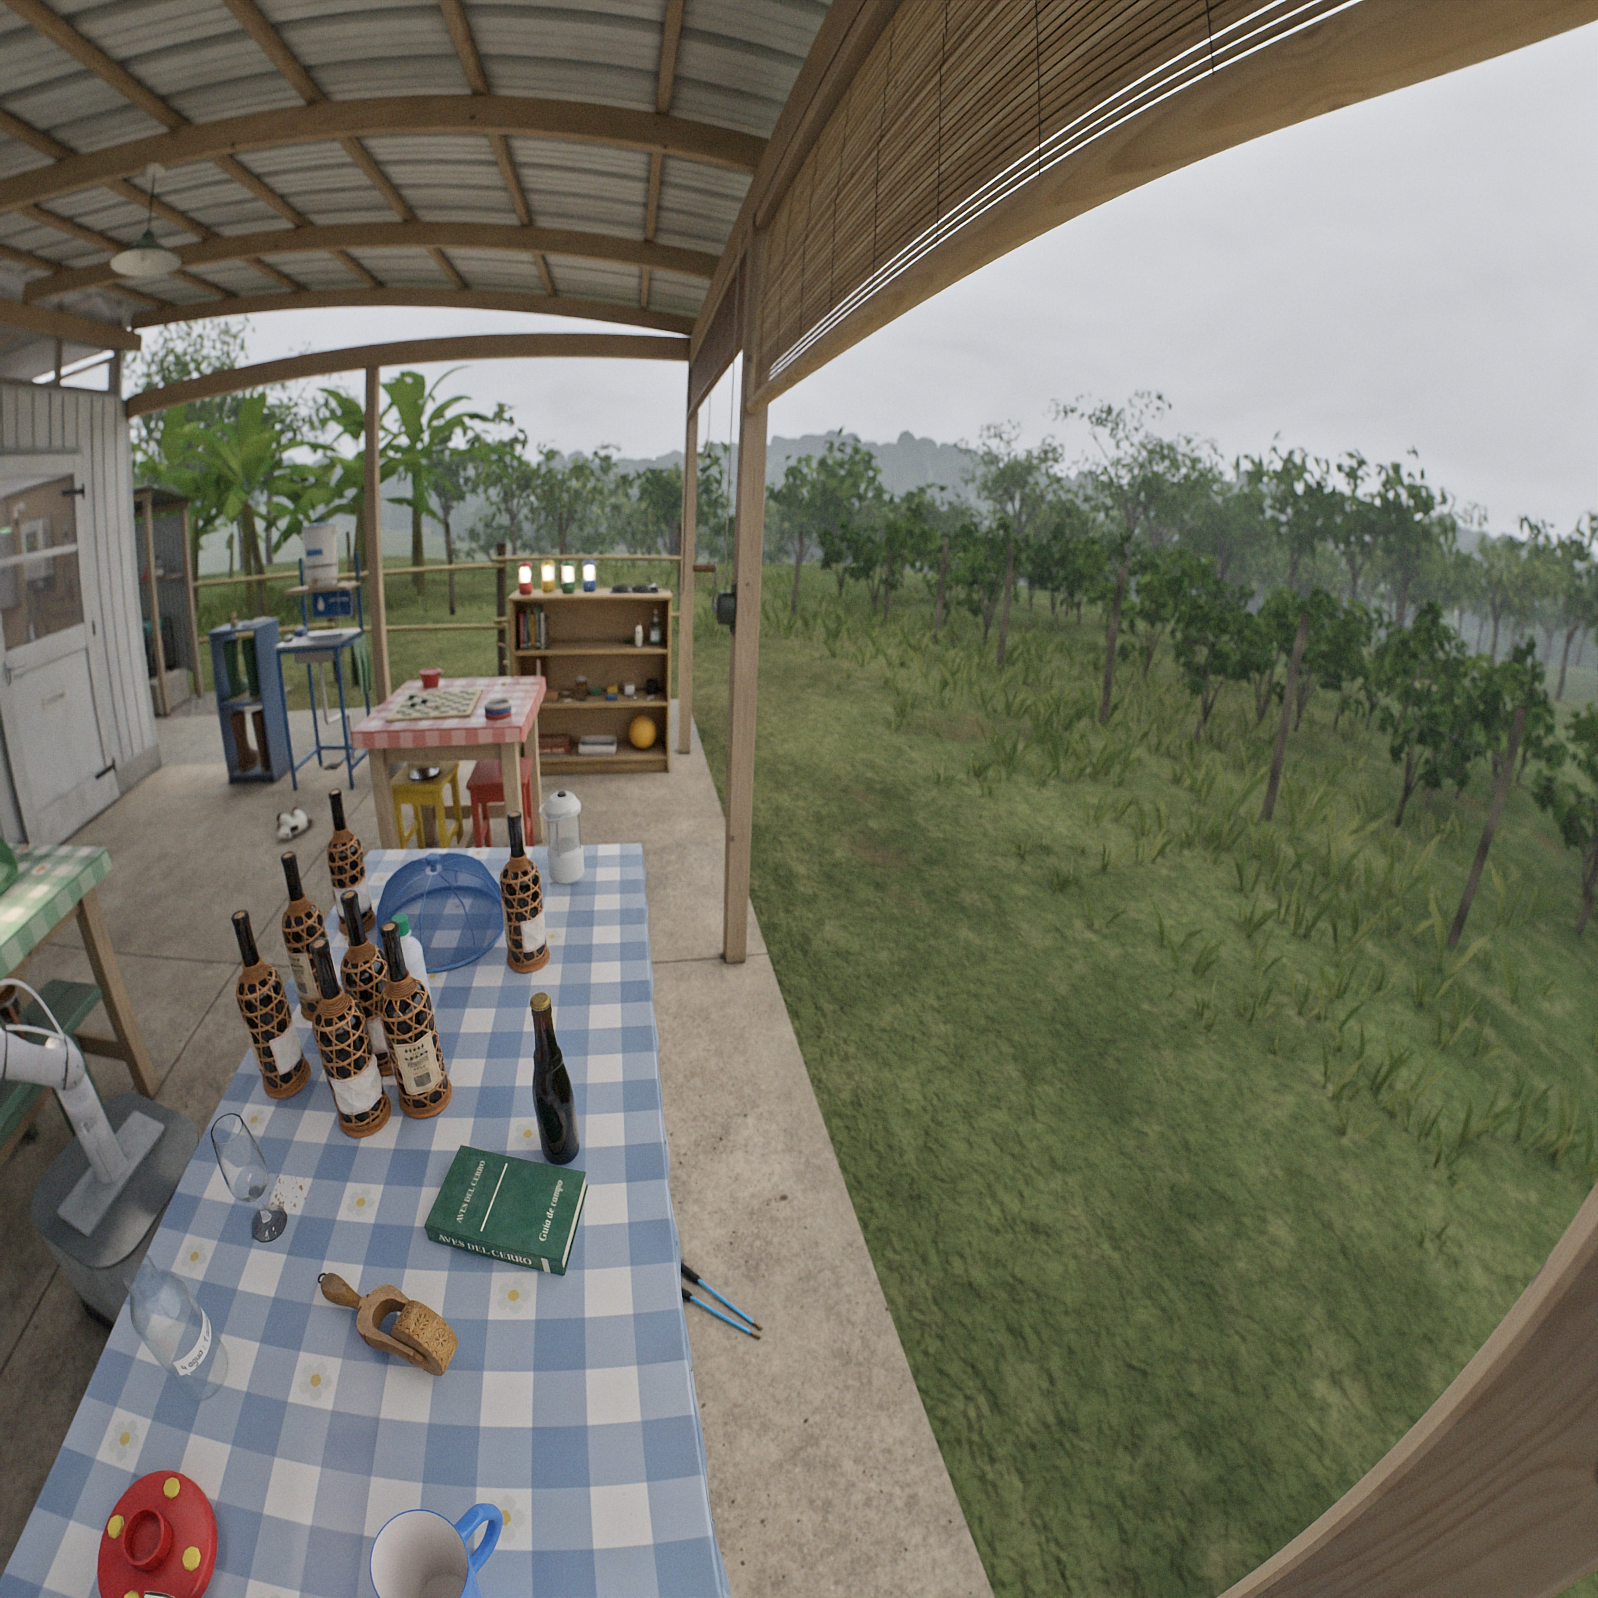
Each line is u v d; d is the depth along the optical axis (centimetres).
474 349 356.9
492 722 250.4
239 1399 39.7
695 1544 41.5
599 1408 52.6
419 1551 32.3
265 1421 39.2
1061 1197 161.9
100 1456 26.1
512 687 299.7
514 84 151.7
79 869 113.9
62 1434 51.1
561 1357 56.9
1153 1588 67.3
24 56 56.9
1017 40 48.7
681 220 257.5
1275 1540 65.6
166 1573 21.0
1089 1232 150.1
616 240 267.3
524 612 394.1
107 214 149.7
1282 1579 18.2
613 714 447.1
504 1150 80.9
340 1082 73.7
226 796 339.0
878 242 91.4
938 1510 89.9
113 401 269.9
